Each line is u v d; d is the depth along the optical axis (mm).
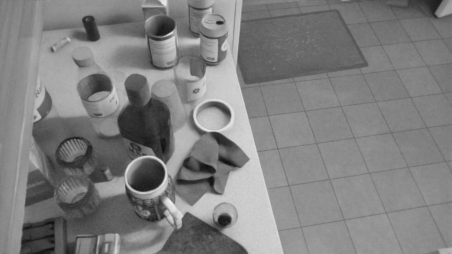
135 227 709
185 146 806
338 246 1615
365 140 1905
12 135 378
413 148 1891
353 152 1865
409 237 1647
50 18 969
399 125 1963
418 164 1843
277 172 1791
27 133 391
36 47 454
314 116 1973
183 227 708
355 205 1717
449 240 1647
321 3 2456
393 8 2456
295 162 1823
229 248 689
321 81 2102
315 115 1976
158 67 910
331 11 2411
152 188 739
